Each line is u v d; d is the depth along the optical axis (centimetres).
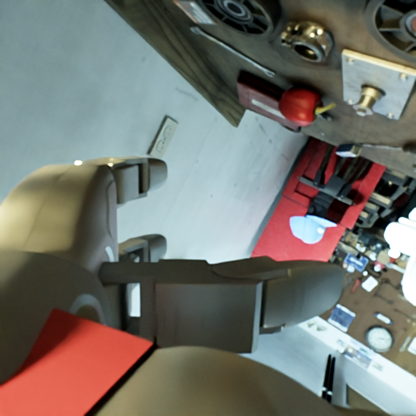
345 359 507.0
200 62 83.0
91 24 57.0
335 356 498.3
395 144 76.6
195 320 11.5
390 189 251.0
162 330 11.5
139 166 22.3
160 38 68.2
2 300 6.6
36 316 6.6
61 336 6.2
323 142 213.9
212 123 107.1
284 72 67.9
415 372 483.7
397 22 35.1
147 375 5.2
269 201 214.9
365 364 510.6
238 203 165.8
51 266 8.5
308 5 42.6
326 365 425.1
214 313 11.4
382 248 444.2
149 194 96.3
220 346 11.7
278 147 176.7
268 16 44.9
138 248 23.1
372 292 513.9
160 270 12.1
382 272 511.3
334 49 49.8
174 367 5.2
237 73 83.6
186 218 124.4
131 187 19.7
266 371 5.1
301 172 215.3
